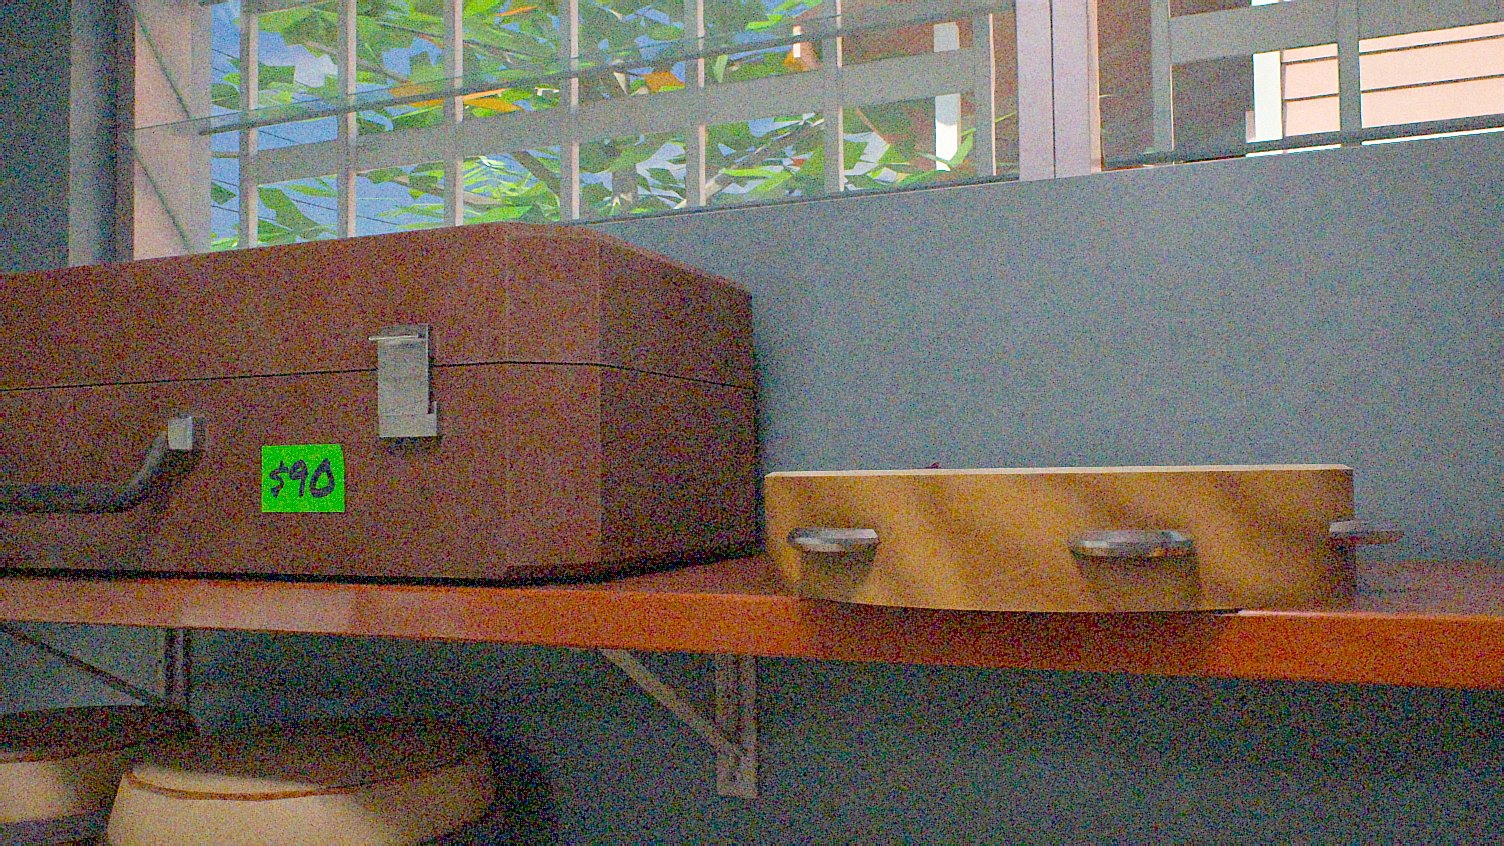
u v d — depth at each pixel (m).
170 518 0.614
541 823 0.825
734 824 0.772
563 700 0.822
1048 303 0.709
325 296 0.581
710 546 0.669
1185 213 0.682
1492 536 0.621
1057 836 0.697
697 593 0.504
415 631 0.554
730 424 0.700
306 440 0.583
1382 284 0.644
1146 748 0.681
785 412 0.768
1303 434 0.656
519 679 0.835
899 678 0.735
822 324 0.761
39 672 1.009
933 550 0.437
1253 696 0.661
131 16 1.057
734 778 0.766
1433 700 0.629
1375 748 0.638
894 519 0.447
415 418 0.552
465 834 0.689
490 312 0.546
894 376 0.742
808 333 0.764
